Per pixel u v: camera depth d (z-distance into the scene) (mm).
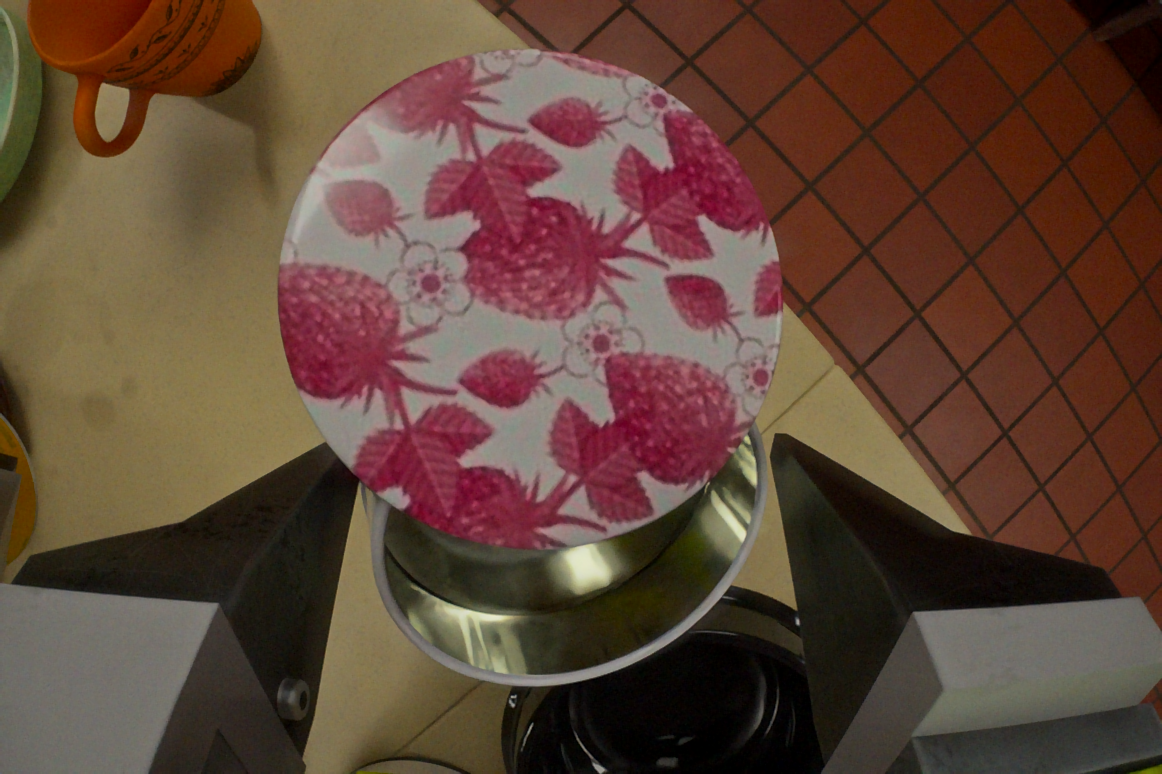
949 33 1017
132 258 313
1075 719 71
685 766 345
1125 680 67
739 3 1041
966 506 1226
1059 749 68
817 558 107
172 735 63
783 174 1111
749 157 1108
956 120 1058
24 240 313
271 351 320
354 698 363
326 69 286
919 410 1191
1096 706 70
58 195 306
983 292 1129
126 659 68
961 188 1088
